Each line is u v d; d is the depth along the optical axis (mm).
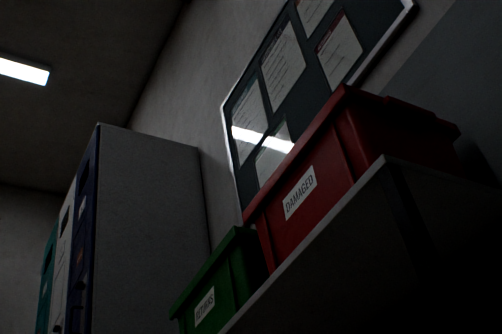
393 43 1379
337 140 955
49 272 2466
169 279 1903
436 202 871
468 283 1025
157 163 2247
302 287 1004
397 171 773
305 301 1046
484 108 1080
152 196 2116
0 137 3707
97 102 3620
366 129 933
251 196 1860
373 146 910
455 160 1026
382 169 779
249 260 1203
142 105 3523
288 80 1803
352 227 885
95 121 3736
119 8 3147
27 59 3293
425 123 1050
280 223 1080
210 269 1294
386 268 1002
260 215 1153
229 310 1198
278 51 1915
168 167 2264
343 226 878
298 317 1091
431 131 1049
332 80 1567
